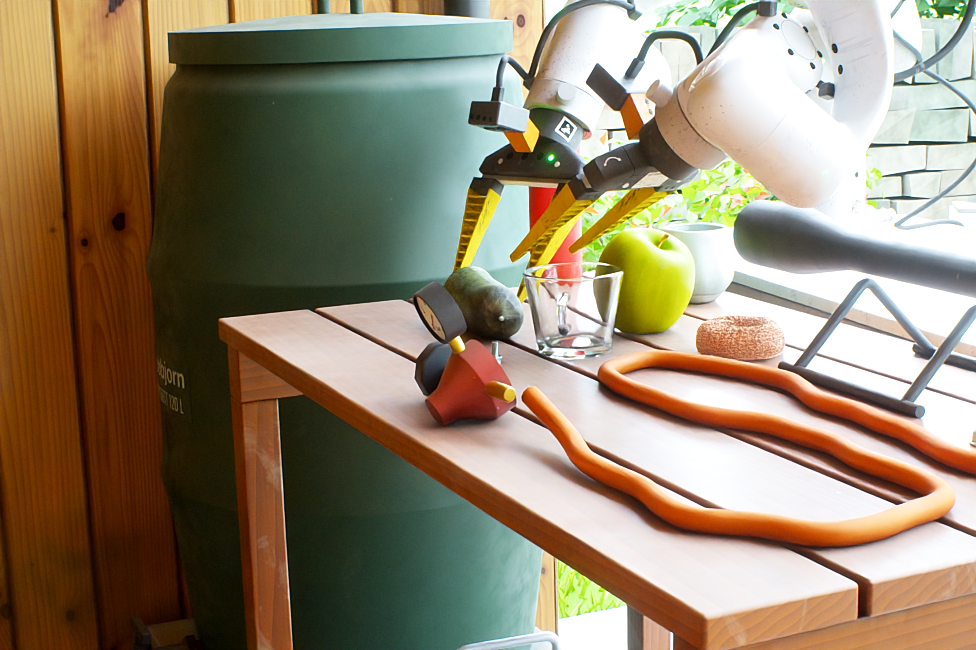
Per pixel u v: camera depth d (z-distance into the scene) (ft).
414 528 6.089
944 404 4.072
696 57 4.578
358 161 5.851
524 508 3.351
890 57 4.196
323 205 5.851
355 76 5.858
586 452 3.543
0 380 7.012
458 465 3.665
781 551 3.032
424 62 5.961
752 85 4.034
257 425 5.444
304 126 5.840
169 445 6.442
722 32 4.500
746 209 4.861
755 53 4.094
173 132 6.169
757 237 4.759
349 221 5.857
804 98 4.121
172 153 6.174
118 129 7.052
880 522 3.053
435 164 5.949
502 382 3.951
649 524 3.213
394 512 6.036
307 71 5.865
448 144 5.978
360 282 5.856
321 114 5.832
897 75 4.477
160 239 6.278
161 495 7.403
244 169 5.909
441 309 3.902
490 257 6.091
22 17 6.802
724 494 3.392
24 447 7.103
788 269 4.696
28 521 7.162
